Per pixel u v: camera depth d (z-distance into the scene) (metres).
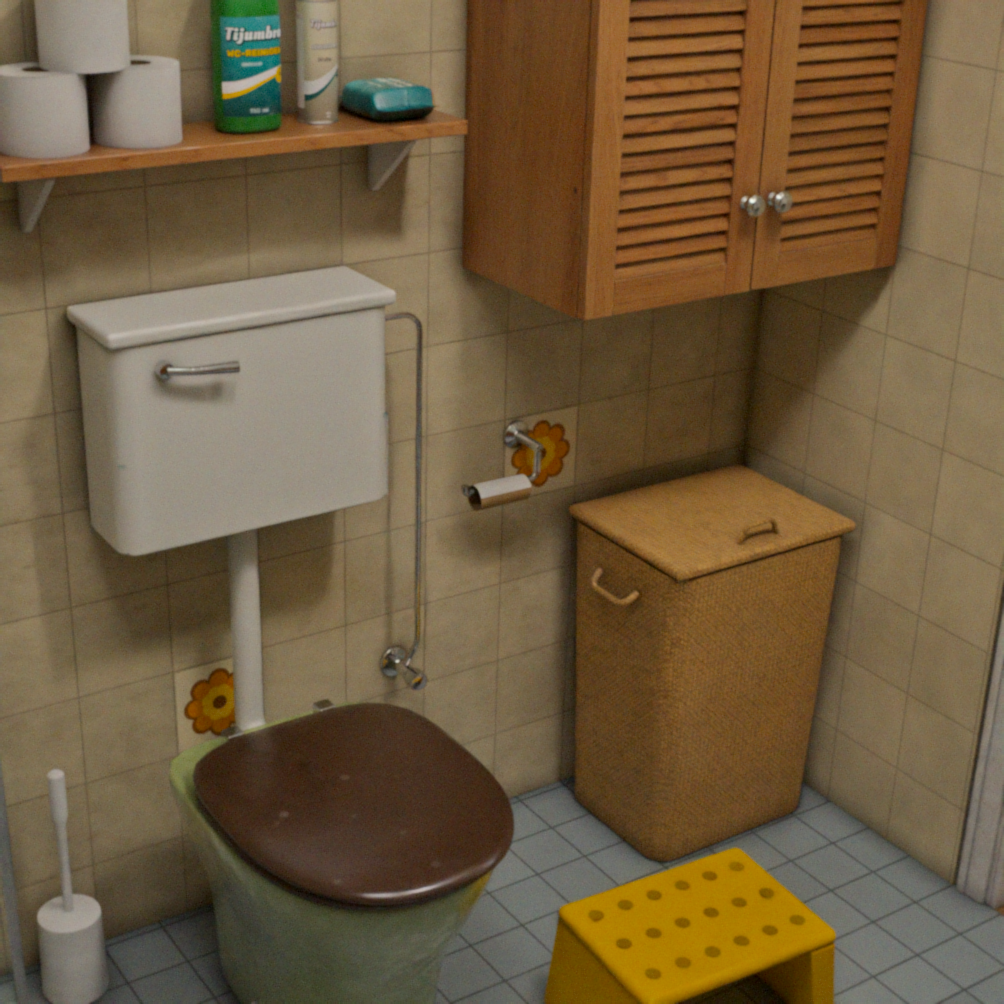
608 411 2.867
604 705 2.905
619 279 2.363
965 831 2.824
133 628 2.489
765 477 2.992
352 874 2.107
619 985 2.381
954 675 2.759
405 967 2.235
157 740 2.583
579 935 2.453
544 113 2.327
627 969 2.370
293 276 2.403
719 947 2.420
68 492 2.351
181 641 2.544
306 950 2.212
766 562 2.739
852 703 2.984
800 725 2.958
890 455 2.781
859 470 2.850
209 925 2.706
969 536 2.670
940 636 2.768
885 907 2.800
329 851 2.147
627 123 2.279
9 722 2.426
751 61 2.354
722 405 3.017
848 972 2.644
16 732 2.439
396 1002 2.302
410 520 2.710
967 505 2.660
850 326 2.799
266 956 2.346
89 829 2.570
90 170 2.048
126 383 2.178
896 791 2.934
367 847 2.156
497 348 2.686
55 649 2.427
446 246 2.562
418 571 2.653
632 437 2.920
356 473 2.432
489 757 2.999
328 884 2.093
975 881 2.811
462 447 2.717
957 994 2.602
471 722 2.944
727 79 2.347
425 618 2.801
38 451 2.303
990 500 2.618
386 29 2.375
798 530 2.785
